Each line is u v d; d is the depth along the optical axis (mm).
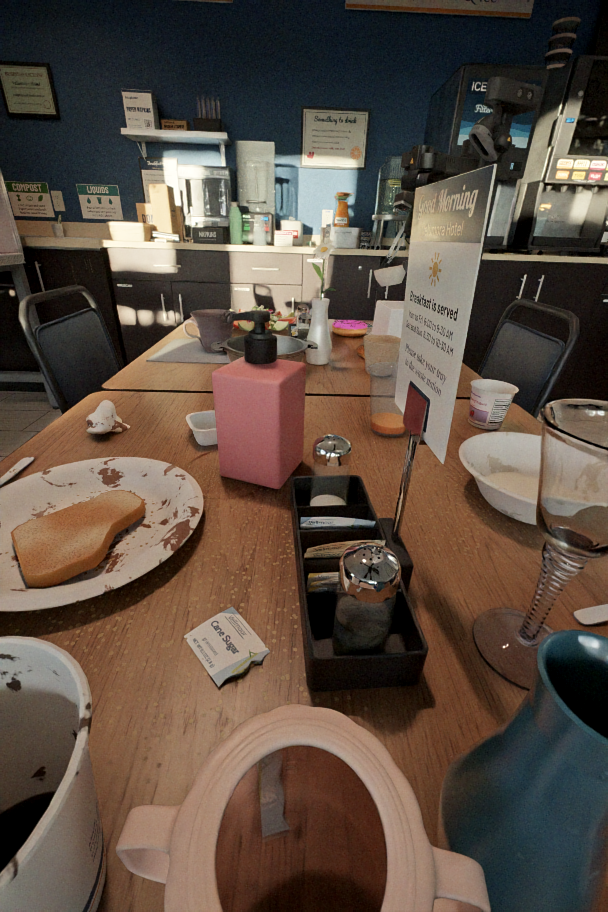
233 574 332
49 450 508
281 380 387
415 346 267
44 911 124
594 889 135
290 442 442
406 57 2335
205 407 649
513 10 2233
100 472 441
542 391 943
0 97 2392
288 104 2429
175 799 199
